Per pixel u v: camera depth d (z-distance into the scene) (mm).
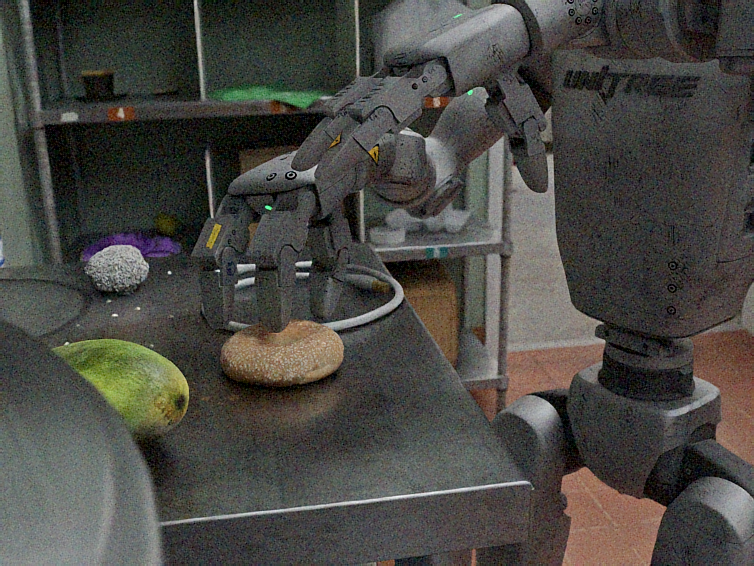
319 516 417
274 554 419
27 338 206
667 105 660
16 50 1934
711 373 2670
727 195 660
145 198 2392
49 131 2241
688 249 687
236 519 409
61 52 2189
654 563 756
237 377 551
